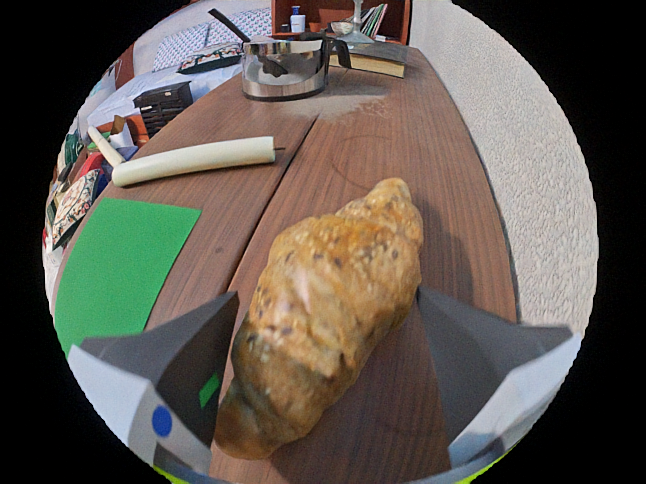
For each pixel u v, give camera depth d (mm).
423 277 136
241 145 173
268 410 68
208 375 66
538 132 126
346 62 289
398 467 78
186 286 128
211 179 180
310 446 86
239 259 143
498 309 123
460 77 314
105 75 1236
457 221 161
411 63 444
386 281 86
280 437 68
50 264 948
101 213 161
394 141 217
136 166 166
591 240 66
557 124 92
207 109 261
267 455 68
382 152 204
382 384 103
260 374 72
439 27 404
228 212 160
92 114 1322
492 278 135
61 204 840
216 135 220
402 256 92
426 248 147
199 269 135
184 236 147
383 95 288
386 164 194
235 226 153
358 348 80
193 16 1283
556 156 106
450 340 67
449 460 76
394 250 91
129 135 1384
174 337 59
